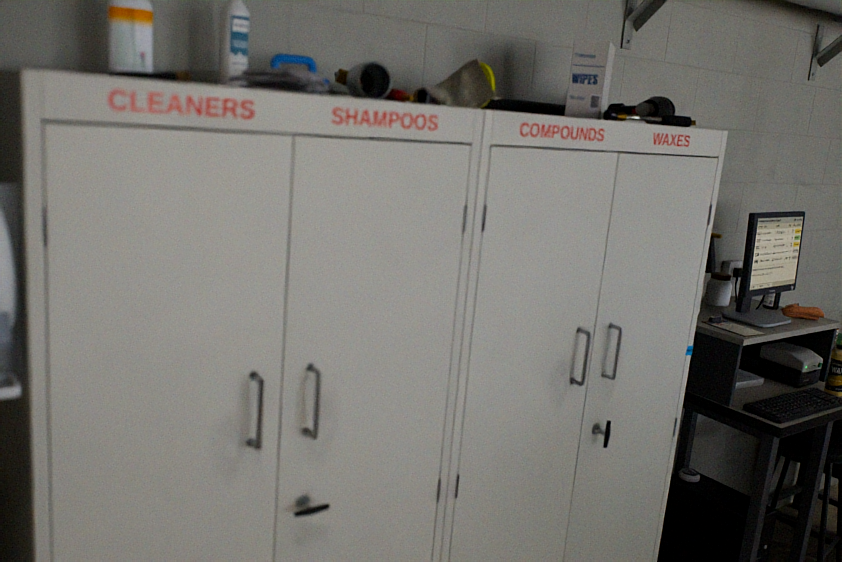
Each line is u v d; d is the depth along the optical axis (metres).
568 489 2.207
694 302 2.362
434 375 1.818
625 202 2.073
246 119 1.416
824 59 3.249
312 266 1.564
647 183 2.107
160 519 1.495
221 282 1.459
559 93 2.475
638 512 2.437
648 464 2.410
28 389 1.321
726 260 3.226
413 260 1.708
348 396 1.688
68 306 1.310
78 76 1.240
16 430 1.446
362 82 1.884
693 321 2.378
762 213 2.716
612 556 2.409
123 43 1.571
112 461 1.414
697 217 2.272
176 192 1.372
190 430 1.490
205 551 1.568
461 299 1.814
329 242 1.575
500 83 2.328
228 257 1.456
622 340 2.197
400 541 1.874
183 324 1.434
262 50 1.882
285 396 1.596
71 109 1.245
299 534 1.695
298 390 1.611
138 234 1.350
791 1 2.799
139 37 1.580
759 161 3.203
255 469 1.593
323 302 1.598
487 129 1.746
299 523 1.688
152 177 1.342
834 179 3.585
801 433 3.148
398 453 1.808
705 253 2.335
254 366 1.539
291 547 1.690
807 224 3.536
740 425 2.659
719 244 3.171
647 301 2.224
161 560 1.516
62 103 1.235
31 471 1.347
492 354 1.912
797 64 3.205
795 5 3.106
